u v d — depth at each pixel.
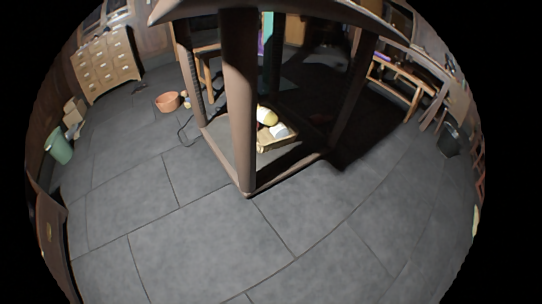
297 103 1.240
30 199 0.280
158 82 1.620
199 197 0.741
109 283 0.444
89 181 0.775
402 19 2.090
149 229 0.634
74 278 0.378
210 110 1.174
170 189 0.764
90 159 0.893
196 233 0.638
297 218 0.683
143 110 1.234
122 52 1.305
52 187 0.713
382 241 0.590
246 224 0.668
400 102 1.476
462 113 1.231
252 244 0.616
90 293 0.368
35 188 0.330
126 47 1.290
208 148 0.931
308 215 0.690
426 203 0.683
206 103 1.240
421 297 0.345
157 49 1.820
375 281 0.482
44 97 0.576
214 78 1.564
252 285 0.517
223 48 0.246
